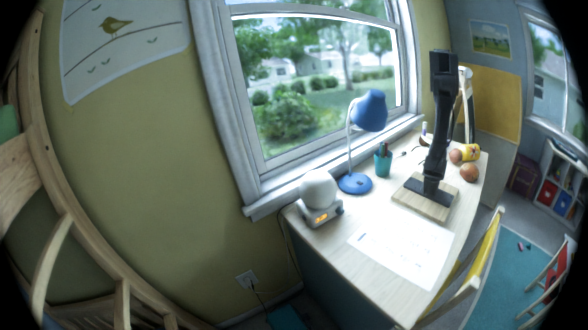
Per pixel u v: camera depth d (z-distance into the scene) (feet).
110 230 1.197
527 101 2.240
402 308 0.884
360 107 1.523
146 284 1.431
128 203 1.278
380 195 2.026
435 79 1.217
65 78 0.586
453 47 4.382
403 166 2.424
